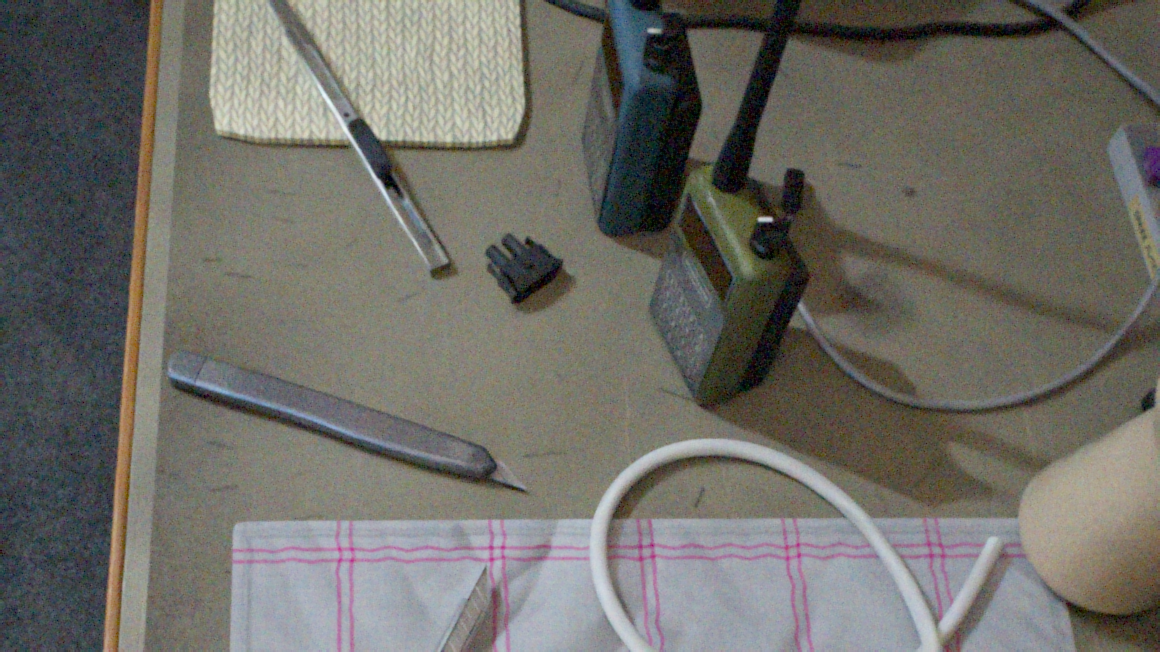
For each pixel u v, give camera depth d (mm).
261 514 575
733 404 615
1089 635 586
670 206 629
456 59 670
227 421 590
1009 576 592
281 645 553
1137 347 645
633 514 589
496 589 570
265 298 615
